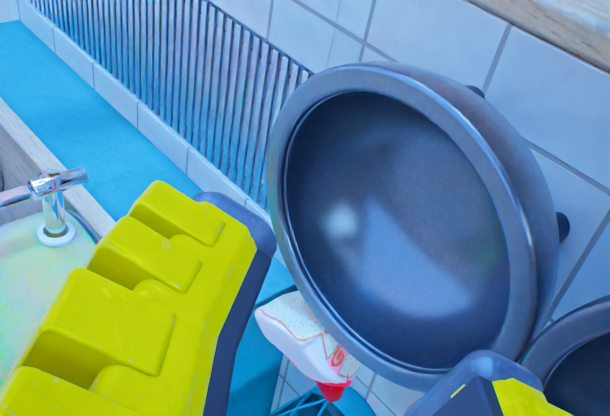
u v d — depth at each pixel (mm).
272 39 553
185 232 83
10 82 826
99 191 700
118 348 62
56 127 772
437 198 457
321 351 489
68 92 829
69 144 752
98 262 74
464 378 103
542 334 339
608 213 385
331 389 545
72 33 838
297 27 525
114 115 807
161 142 761
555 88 383
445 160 439
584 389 379
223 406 67
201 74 653
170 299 72
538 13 374
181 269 76
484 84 416
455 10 414
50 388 55
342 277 492
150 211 82
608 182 379
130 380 61
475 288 446
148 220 83
